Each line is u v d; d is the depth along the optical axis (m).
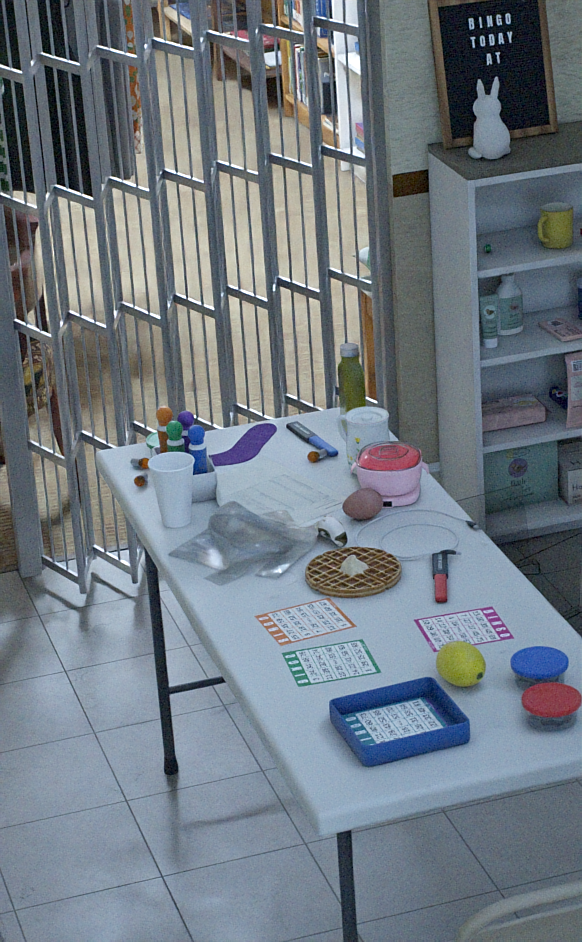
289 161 5.648
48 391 5.650
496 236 5.855
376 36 5.661
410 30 5.644
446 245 5.749
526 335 5.860
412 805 3.592
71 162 7.007
